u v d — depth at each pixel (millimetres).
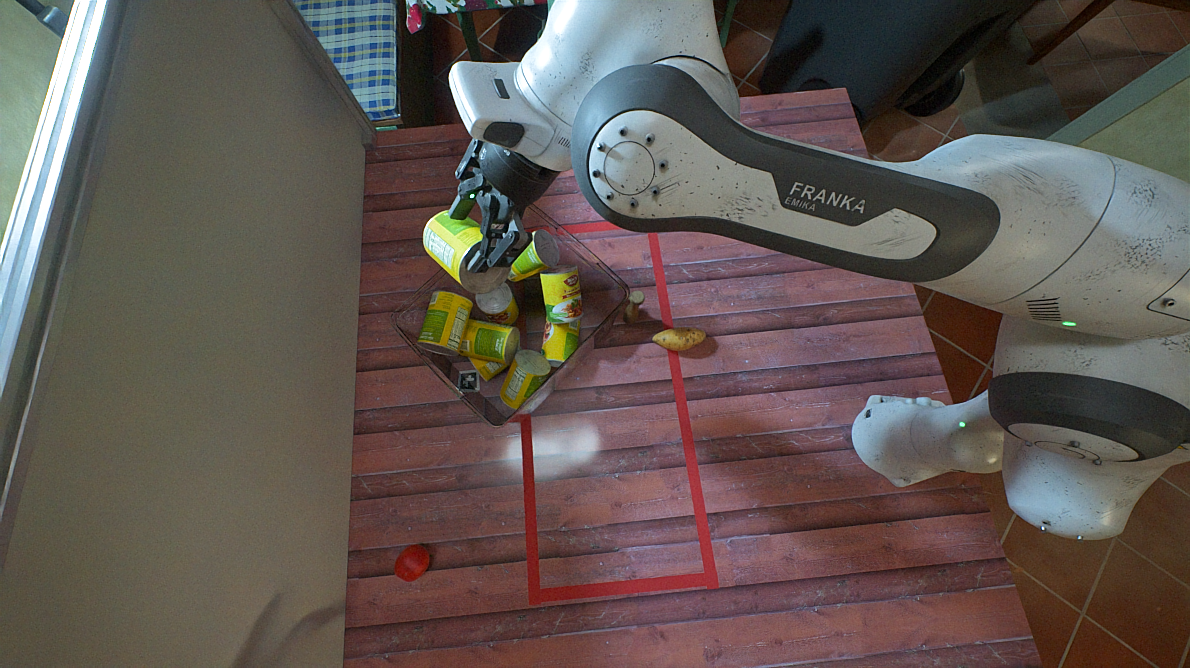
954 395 1615
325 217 866
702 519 834
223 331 584
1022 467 525
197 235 557
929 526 825
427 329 730
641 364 921
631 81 235
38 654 359
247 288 635
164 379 493
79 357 411
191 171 558
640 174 246
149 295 485
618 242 1002
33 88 820
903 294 955
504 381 852
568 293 803
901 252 247
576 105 328
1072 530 496
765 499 843
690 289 967
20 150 789
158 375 487
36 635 359
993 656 765
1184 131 1276
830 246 254
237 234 626
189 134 561
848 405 890
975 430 636
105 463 424
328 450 797
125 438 445
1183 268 234
